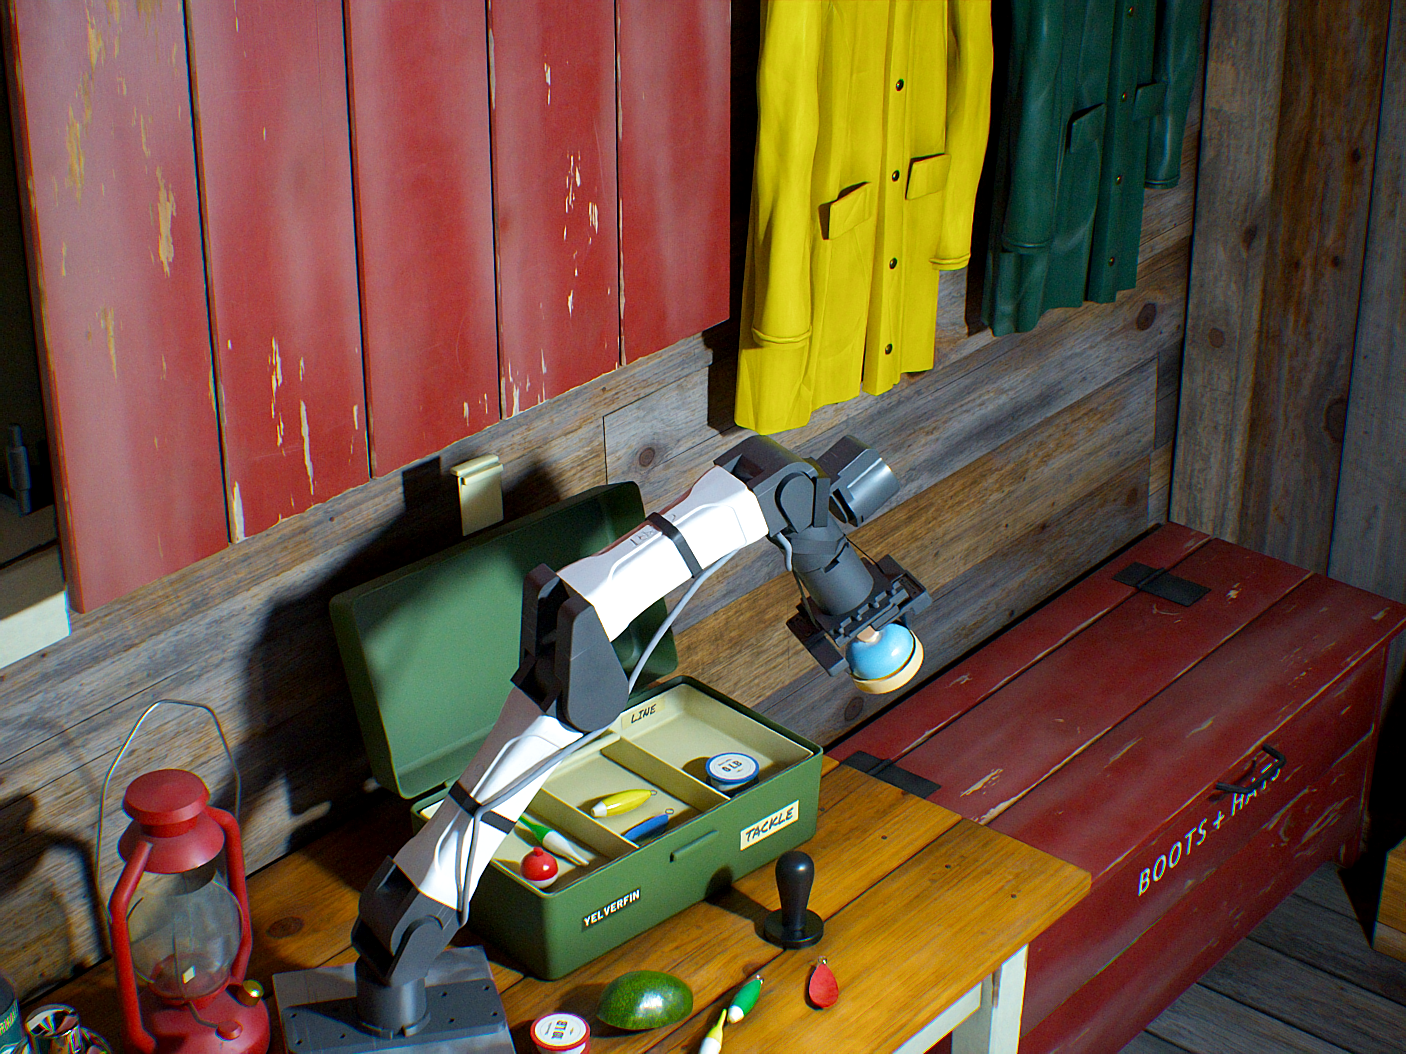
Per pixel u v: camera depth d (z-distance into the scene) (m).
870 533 3.325
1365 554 3.816
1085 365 3.620
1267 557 3.783
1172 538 3.836
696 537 2.289
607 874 2.424
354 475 2.370
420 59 2.267
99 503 2.146
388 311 2.337
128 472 2.160
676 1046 2.351
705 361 2.932
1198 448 3.866
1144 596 3.681
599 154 2.487
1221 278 3.730
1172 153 3.346
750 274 2.846
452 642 2.604
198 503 2.232
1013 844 2.635
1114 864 3.102
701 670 3.121
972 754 3.317
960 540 3.499
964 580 3.549
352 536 2.570
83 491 2.129
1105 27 3.138
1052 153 3.122
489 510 2.582
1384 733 3.908
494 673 2.640
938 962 2.462
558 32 2.390
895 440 3.299
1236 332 3.746
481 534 2.615
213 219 2.145
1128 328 3.687
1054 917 2.554
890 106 2.811
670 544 2.278
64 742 2.358
